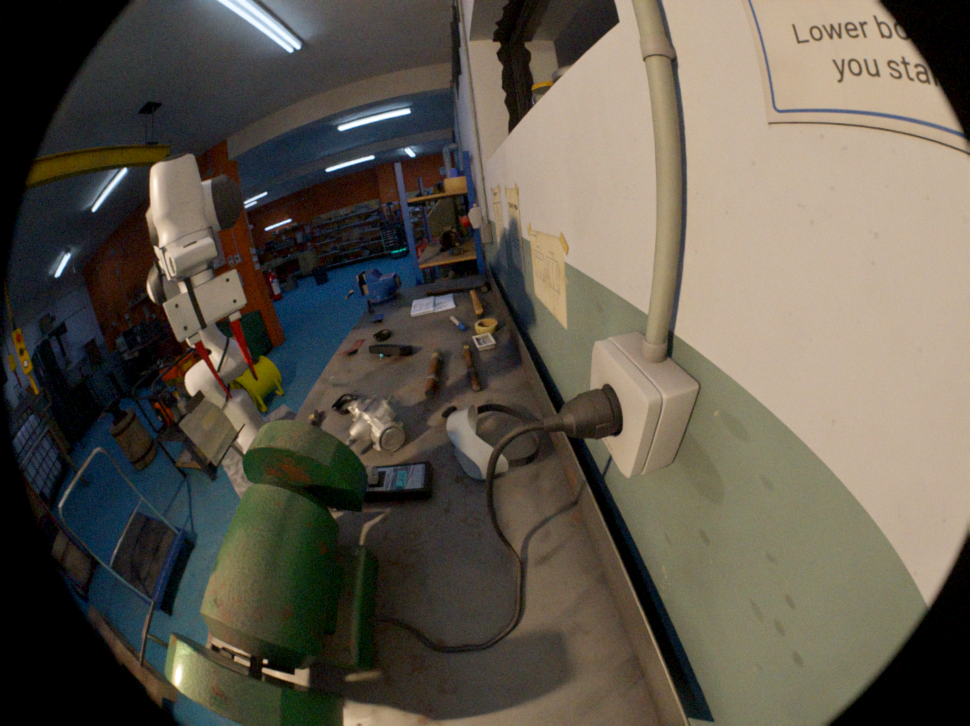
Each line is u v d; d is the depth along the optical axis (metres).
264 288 3.130
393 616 0.256
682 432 0.181
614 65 0.156
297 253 8.154
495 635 0.237
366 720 0.111
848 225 0.052
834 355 0.068
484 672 0.192
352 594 0.242
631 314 0.245
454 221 3.711
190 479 1.265
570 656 0.202
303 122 2.251
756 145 0.083
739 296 0.122
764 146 0.078
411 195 8.401
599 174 0.242
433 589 0.297
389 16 1.213
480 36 0.785
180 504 1.037
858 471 0.050
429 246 2.548
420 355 0.885
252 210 7.348
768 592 0.081
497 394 0.677
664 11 0.084
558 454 0.486
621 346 0.215
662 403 0.163
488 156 1.078
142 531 0.589
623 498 0.304
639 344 0.214
